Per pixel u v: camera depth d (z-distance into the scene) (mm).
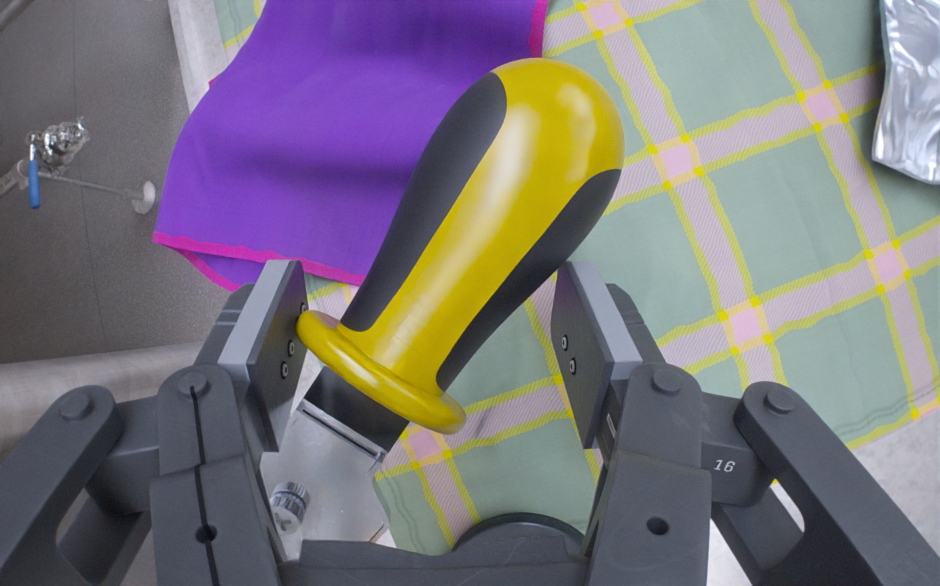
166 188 205
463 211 97
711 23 184
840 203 174
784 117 179
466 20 169
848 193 173
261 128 192
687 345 185
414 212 101
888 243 170
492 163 96
